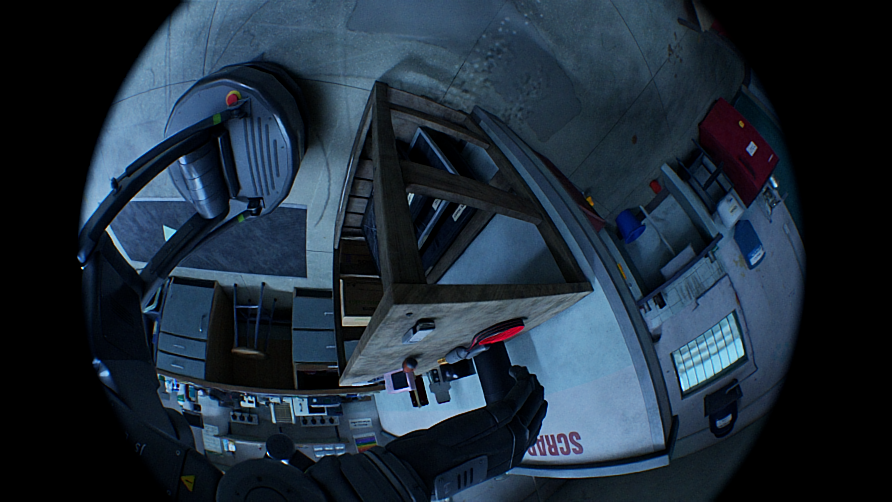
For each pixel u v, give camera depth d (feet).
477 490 4.723
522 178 1.714
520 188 1.632
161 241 1.934
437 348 1.182
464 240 2.289
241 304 4.561
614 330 1.040
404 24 1.373
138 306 0.497
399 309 0.581
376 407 5.491
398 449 0.342
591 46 1.614
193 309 2.759
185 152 0.724
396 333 0.761
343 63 1.569
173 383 1.801
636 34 1.210
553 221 1.508
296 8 0.828
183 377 1.878
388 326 0.678
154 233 1.710
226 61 0.877
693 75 1.373
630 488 2.797
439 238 2.523
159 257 0.838
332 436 4.362
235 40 0.748
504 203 1.273
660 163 3.873
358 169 2.576
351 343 4.541
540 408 0.549
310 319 4.363
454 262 2.596
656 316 5.105
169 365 1.736
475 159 2.356
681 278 4.408
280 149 1.463
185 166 0.802
